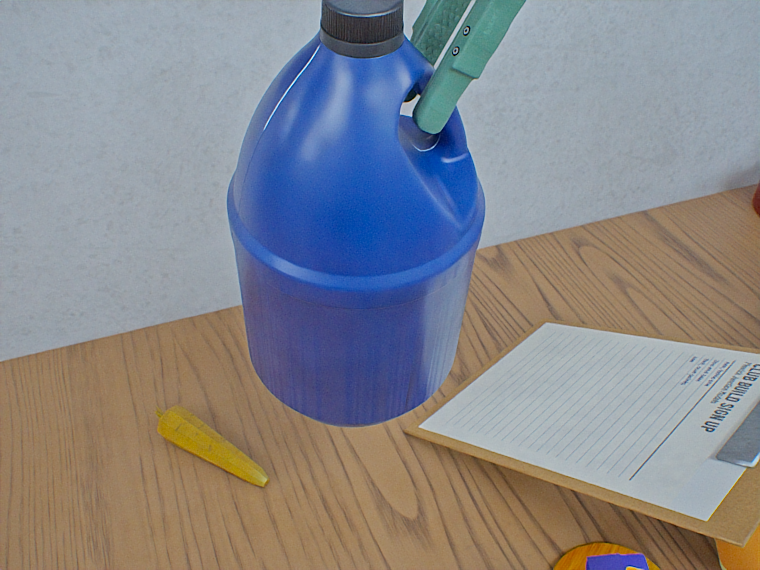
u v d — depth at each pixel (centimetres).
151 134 72.4
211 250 82.8
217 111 73.5
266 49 71.6
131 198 75.6
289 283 41.8
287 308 43.8
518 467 61.7
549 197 97.2
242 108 74.3
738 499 51.6
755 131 104.4
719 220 101.0
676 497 53.4
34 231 73.8
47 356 79.7
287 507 65.5
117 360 79.3
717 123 100.6
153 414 73.6
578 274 91.5
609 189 100.4
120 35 66.0
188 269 83.1
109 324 83.6
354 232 39.2
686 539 63.4
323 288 41.1
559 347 77.5
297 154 38.4
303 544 62.7
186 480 67.6
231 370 78.3
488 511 65.4
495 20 37.8
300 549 62.4
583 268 92.5
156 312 85.0
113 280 80.4
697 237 97.8
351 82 37.1
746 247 96.2
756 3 90.8
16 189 70.7
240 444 70.8
